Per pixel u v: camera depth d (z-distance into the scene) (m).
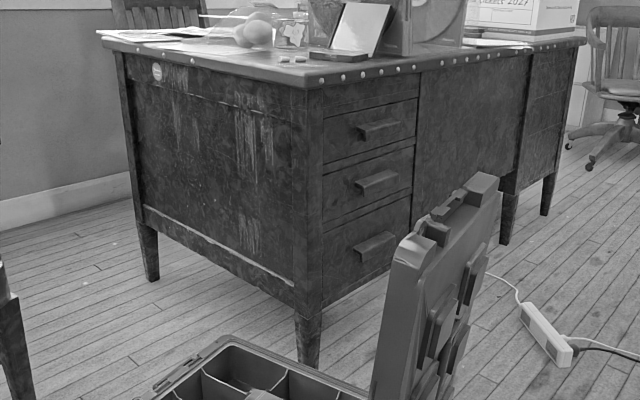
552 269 1.863
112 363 1.328
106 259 1.817
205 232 1.400
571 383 1.319
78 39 2.036
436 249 0.496
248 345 0.968
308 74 0.966
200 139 1.305
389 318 0.476
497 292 1.707
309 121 1.026
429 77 1.312
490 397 1.263
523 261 1.911
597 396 1.280
